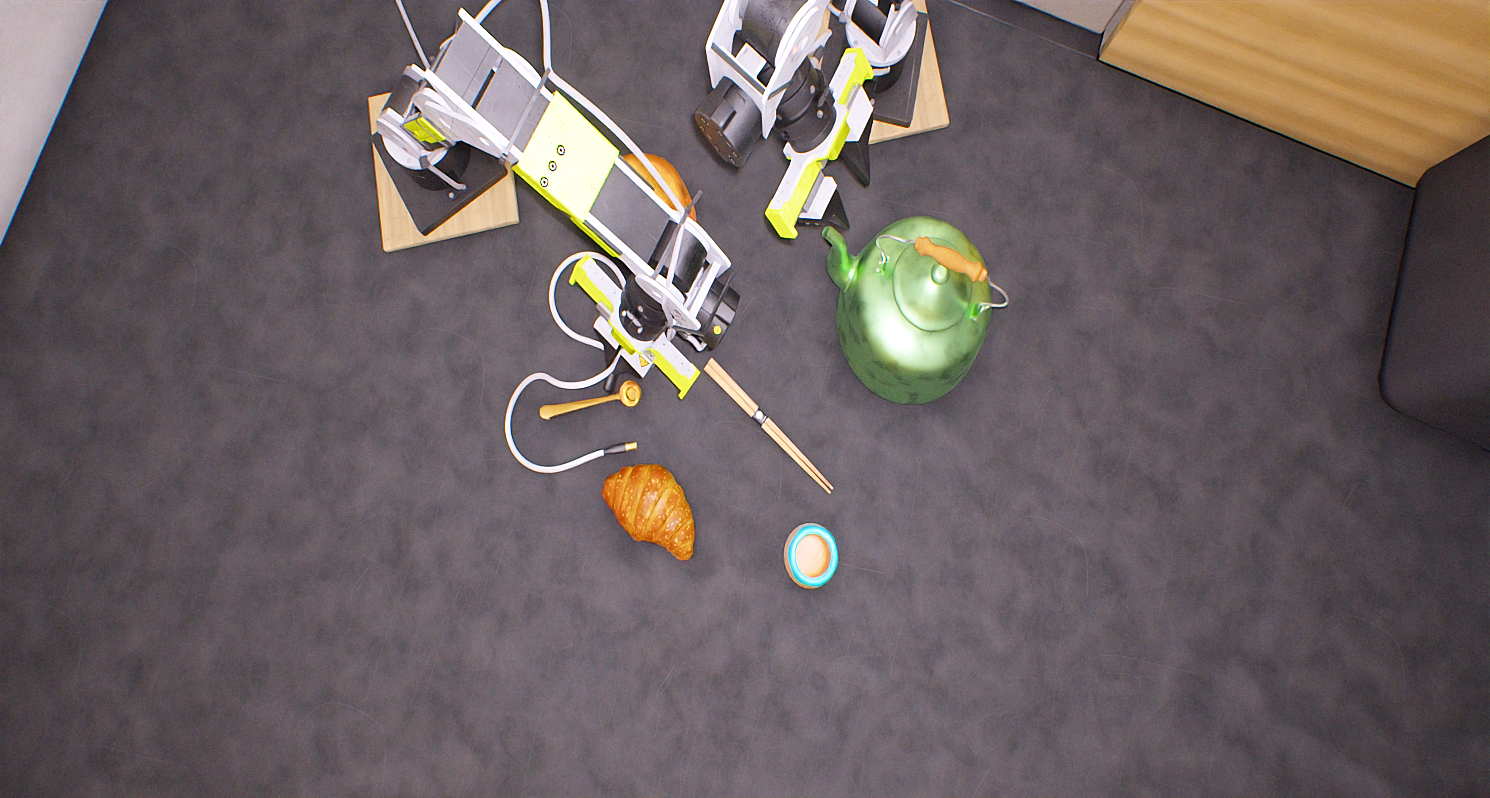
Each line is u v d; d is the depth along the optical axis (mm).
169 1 1112
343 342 1050
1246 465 1039
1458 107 946
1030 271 1071
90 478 1024
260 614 1004
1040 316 1063
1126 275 1071
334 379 1044
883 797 981
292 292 1059
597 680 996
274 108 1093
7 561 1010
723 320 851
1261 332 1062
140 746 982
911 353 924
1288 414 1048
